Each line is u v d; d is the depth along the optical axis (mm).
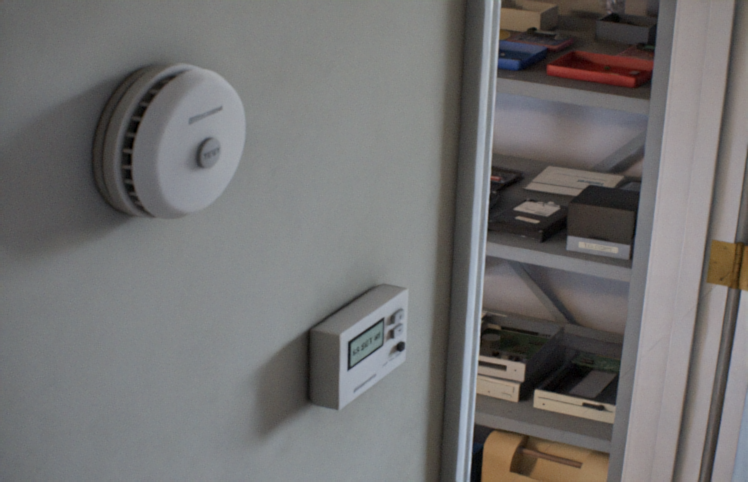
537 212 3121
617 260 2979
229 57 1332
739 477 2965
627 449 3026
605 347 3477
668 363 2894
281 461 1592
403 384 1783
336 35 1467
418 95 1633
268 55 1381
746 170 2700
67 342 1248
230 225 1402
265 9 1358
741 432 2900
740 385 2857
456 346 1851
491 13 1693
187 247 1355
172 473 1427
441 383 1869
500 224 3073
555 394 3205
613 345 3486
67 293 1232
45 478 1268
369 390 1715
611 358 3355
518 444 3318
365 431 1733
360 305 1612
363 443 1737
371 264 1643
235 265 1426
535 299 3628
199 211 1356
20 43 1111
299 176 1478
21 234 1168
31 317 1202
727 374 2905
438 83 1663
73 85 1173
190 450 1442
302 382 1586
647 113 2806
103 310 1277
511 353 3325
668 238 2805
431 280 1773
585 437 3137
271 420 1553
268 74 1389
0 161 1127
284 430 1580
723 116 2671
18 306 1186
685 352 2871
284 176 1456
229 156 1282
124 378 1326
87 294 1254
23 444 1233
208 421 1456
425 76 1635
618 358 3356
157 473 1406
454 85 1695
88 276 1249
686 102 2688
